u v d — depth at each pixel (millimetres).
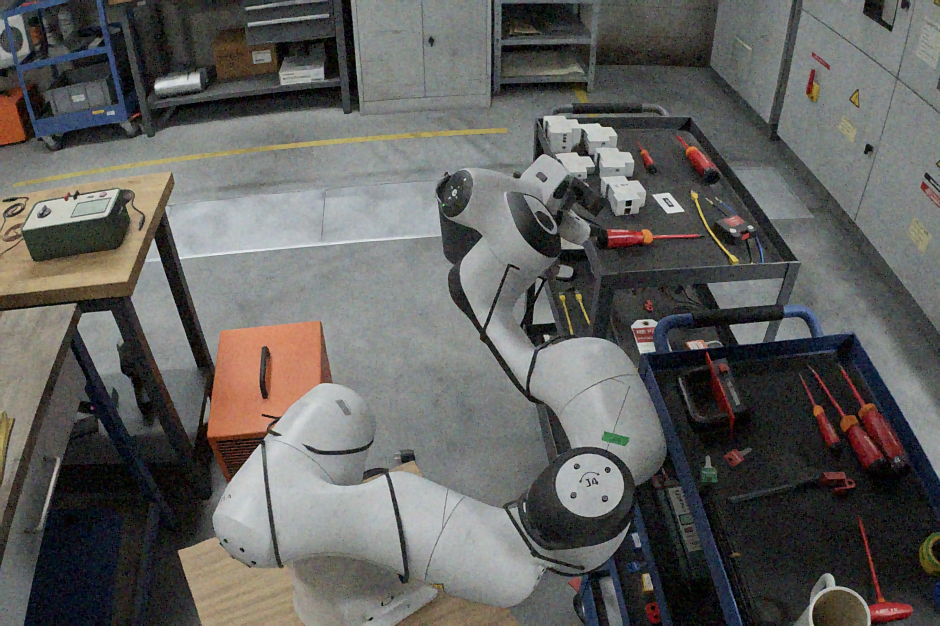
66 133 3727
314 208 2978
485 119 3577
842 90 2665
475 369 2279
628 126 1675
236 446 1761
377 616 1002
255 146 3427
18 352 1209
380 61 3438
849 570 778
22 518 1026
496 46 3604
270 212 2966
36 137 3732
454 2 3263
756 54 3385
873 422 920
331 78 3598
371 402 2180
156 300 2554
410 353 2336
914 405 2096
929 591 736
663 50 4117
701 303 1682
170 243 1753
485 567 697
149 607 1638
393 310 2493
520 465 1998
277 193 3079
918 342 2325
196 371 2031
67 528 1577
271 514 719
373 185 3103
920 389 2149
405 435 2084
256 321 2460
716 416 941
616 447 768
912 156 2261
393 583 980
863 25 2408
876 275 2625
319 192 3072
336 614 938
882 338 2346
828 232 2848
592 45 3640
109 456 1787
